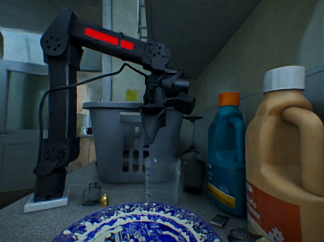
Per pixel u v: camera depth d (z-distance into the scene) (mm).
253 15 569
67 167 2903
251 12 582
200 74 1172
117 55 506
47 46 458
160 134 621
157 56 472
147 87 474
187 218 360
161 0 527
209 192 506
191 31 677
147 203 414
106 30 482
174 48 812
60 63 476
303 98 287
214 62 902
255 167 304
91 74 4490
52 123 467
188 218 360
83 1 1371
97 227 336
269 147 293
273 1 481
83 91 4604
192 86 1318
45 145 462
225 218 407
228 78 722
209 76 974
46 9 2334
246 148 342
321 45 342
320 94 329
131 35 1316
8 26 2797
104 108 600
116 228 347
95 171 798
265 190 279
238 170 417
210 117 908
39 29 2804
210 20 614
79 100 4361
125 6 1322
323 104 323
